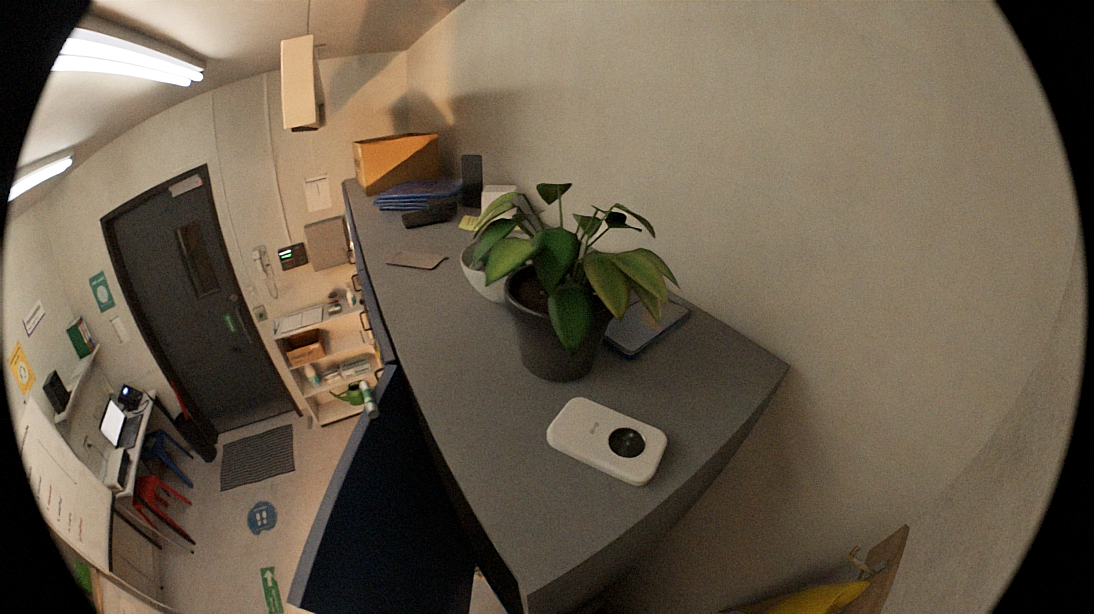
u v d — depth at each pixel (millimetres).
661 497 249
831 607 213
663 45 413
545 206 836
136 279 1061
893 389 261
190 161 1065
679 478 264
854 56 193
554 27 588
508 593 738
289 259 1725
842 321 322
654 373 385
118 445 737
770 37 273
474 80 961
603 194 651
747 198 403
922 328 219
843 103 237
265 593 985
